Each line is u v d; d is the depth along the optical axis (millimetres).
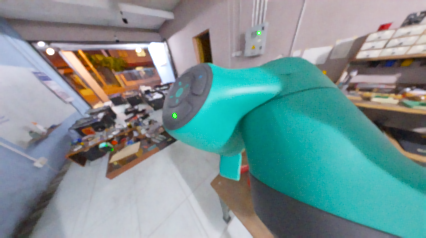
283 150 60
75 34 3222
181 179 1283
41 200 1267
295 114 62
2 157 1182
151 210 1033
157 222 943
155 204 1076
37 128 1727
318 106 59
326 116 55
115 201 1152
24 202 1139
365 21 1078
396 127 1233
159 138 1865
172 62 5024
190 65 4027
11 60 2009
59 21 2940
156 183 1279
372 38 972
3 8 2182
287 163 57
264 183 67
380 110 1264
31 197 1211
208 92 61
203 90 66
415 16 822
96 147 1757
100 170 1579
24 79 2030
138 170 1488
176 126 68
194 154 1619
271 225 56
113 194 1225
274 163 62
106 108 3152
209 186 1165
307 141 54
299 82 70
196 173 1328
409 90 938
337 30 1231
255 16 1767
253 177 79
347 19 1150
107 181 1392
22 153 1353
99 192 1269
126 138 2035
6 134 1323
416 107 759
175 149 1777
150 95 3783
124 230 922
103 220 1008
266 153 68
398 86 1094
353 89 1211
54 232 969
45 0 1906
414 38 833
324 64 1436
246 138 93
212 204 1011
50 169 1562
